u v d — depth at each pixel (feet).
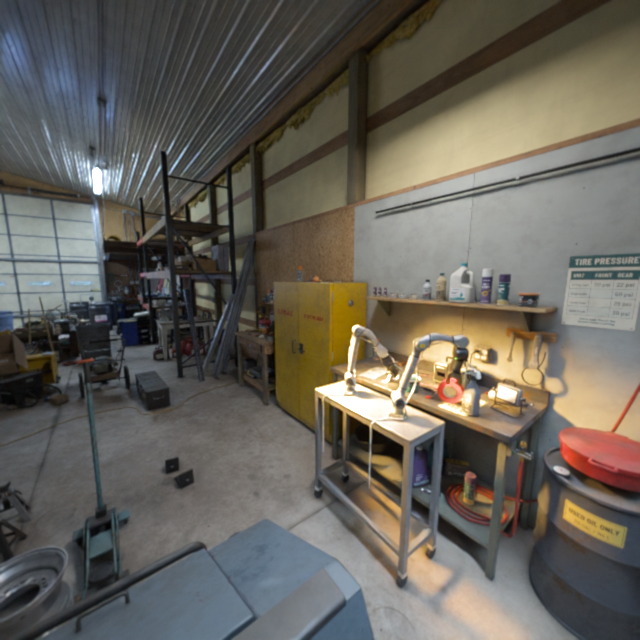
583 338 5.371
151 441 9.700
